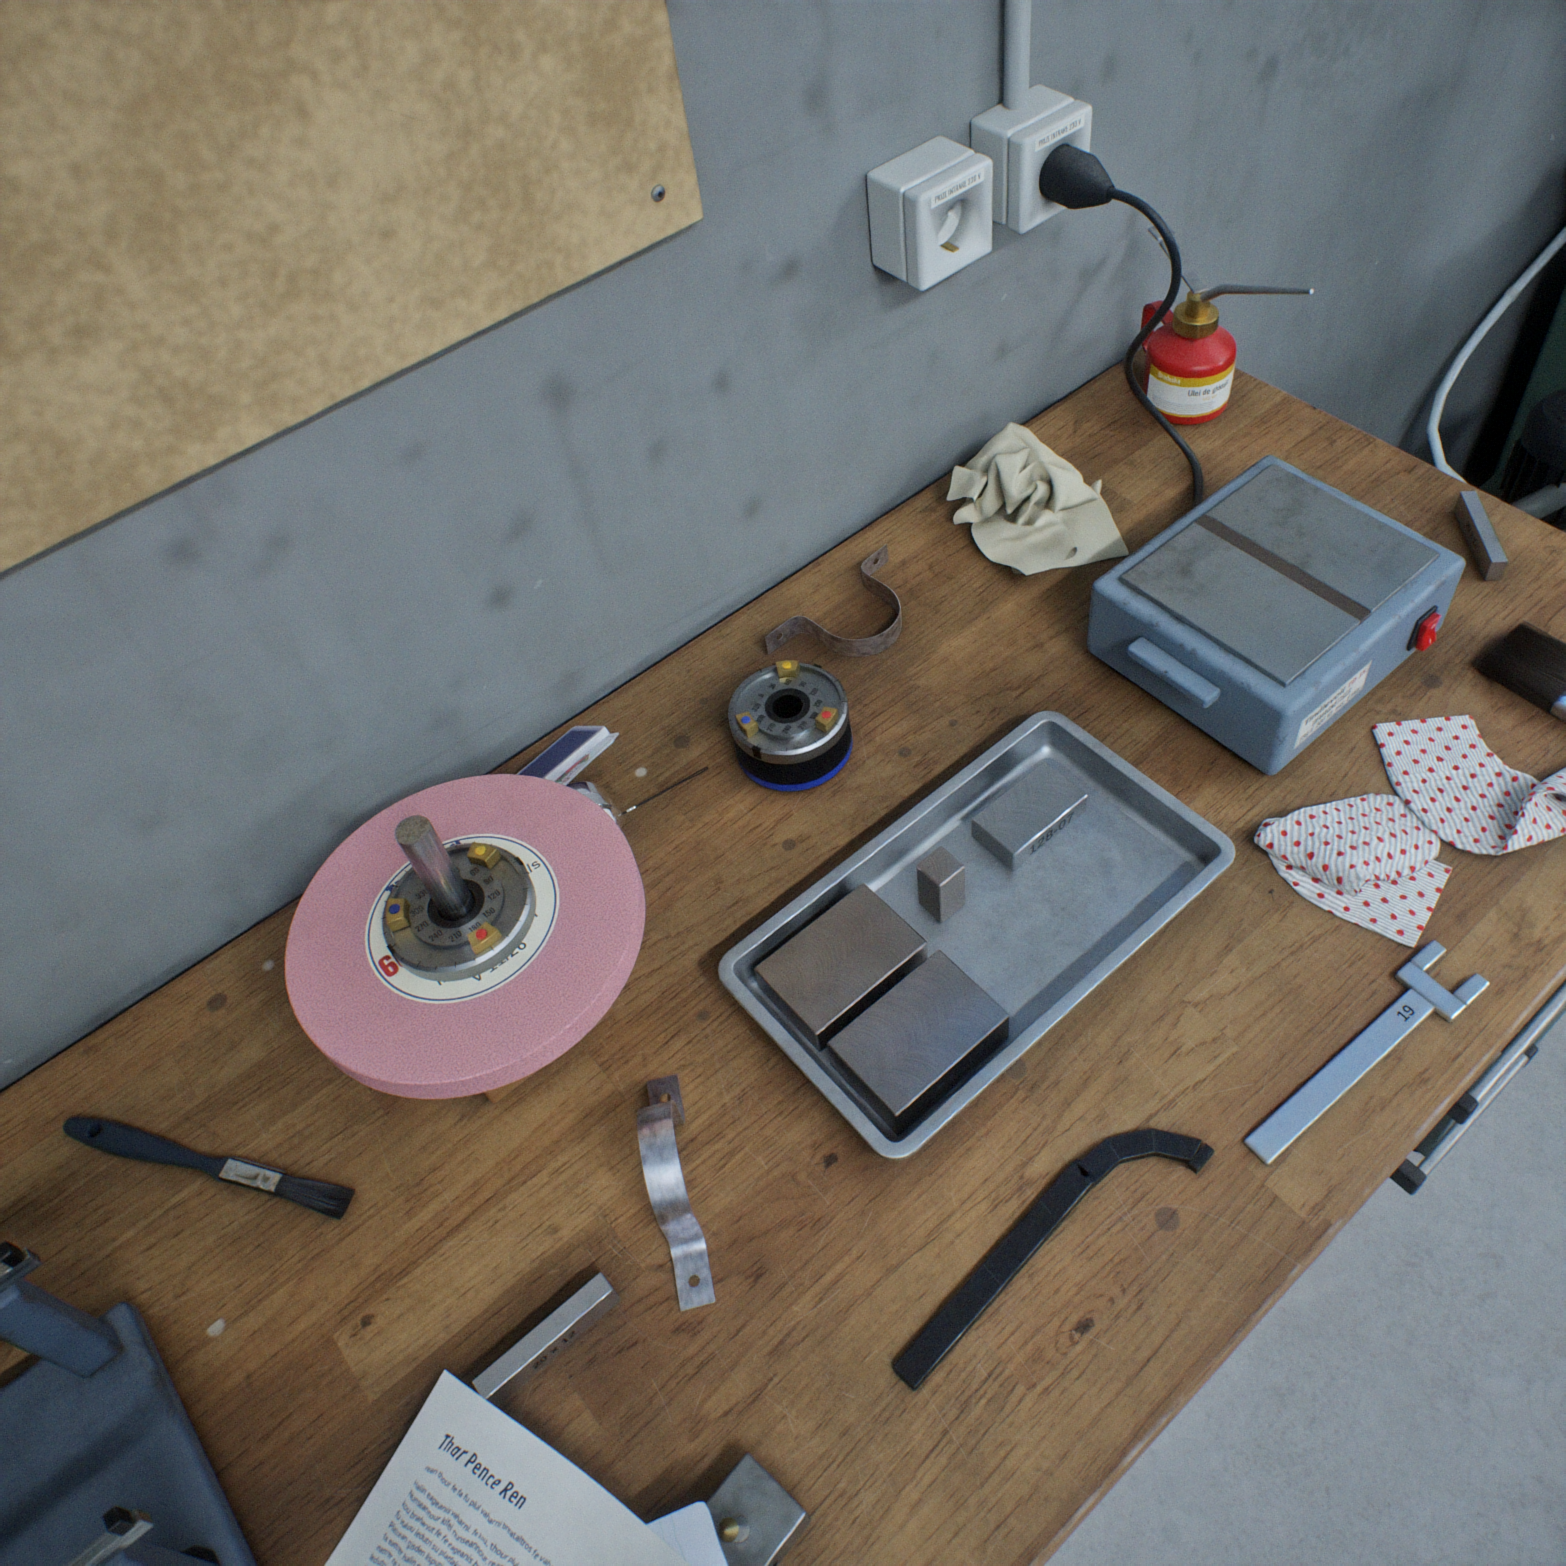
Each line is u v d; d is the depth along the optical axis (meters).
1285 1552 1.314
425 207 0.681
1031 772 0.880
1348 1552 1.310
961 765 0.919
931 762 0.923
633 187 0.757
